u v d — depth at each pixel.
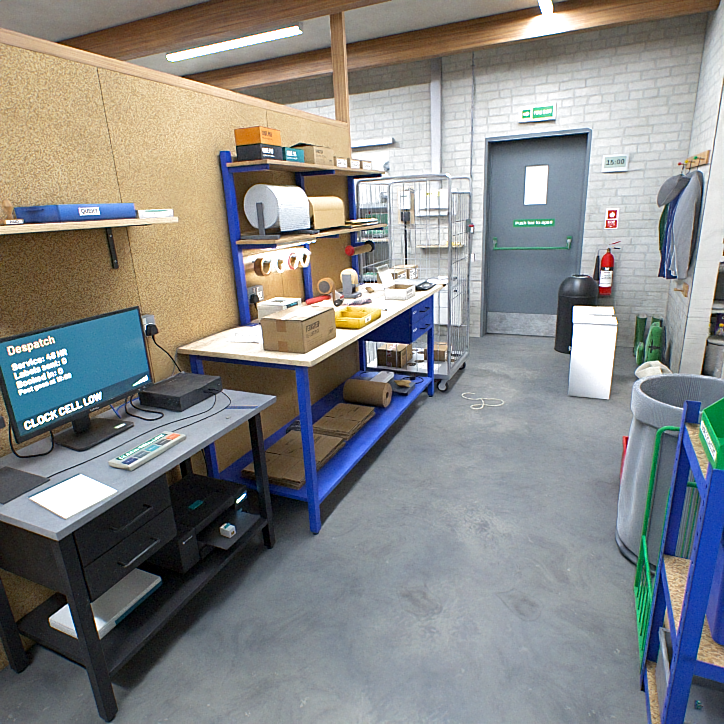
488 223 5.428
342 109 3.713
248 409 1.989
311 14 3.436
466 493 2.678
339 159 3.195
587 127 4.660
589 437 3.227
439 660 1.713
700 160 3.715
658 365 4.133
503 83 4.840
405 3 3.901
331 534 2.397
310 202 2.888
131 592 1.806
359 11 4.018
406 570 2.139
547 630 1.811
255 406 2.010
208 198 2.478
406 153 5.421
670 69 4.286
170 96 2.211
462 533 2.359
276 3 3.470
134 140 2.062
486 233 5.376
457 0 3.892
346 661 1.726
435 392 4.111
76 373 1.702
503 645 1.758
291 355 2.159
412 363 4.342
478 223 5.322
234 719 1.548
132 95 2.035
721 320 4.422
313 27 4.326
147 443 1.694
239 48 4.791
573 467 2.882
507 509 2.524
